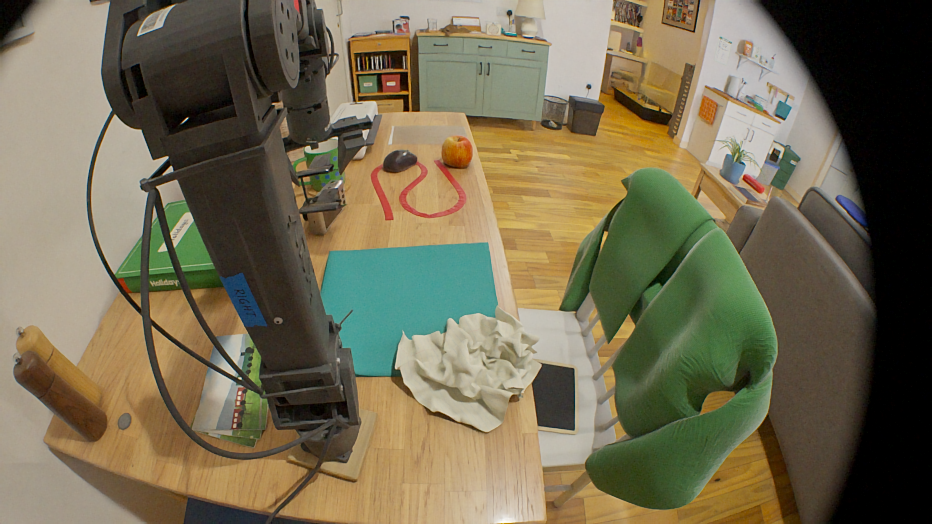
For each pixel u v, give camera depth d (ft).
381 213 2.260
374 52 8.850
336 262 1.870
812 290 2.255
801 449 2.206
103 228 1.826
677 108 9.448
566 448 2.119
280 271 0.671
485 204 2.290
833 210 2.062
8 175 1.018
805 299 2.376
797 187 7.776
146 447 1.274
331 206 1.737
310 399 1.003
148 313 0.484
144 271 0.470
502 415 1.294
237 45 0.348
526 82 8.169
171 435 1.318
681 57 9.373
